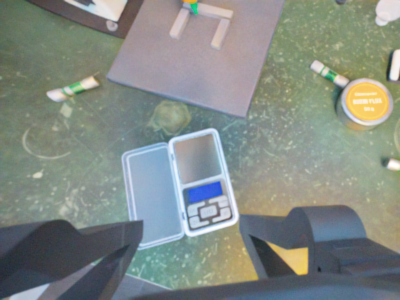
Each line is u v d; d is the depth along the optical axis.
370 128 0.280
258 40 0.309
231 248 0.255
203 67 0.299
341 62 0.312
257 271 0.106
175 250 0.255
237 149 0.283
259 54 0.303
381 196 0.267
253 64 0.300
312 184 0.271
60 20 0.332
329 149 0.282
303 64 0.312
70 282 0.961
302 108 0.296
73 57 0.319
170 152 0.271
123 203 0.269
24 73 0.311
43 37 0.325
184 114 0.296
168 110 0.298
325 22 0.329
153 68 0.300
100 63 0.317
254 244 0.113
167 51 0.306
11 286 0.059
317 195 0.268
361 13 0.332
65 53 0.320
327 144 0.284
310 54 0.316
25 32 0.325
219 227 0.249
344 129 0.288
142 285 0.949
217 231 0.260
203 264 0.251
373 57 0.314
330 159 0.279
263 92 0.303
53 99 0.292
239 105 0.285
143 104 0.300
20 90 0.306
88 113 0.298
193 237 0.258
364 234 0.072
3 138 0.290
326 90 0.302
